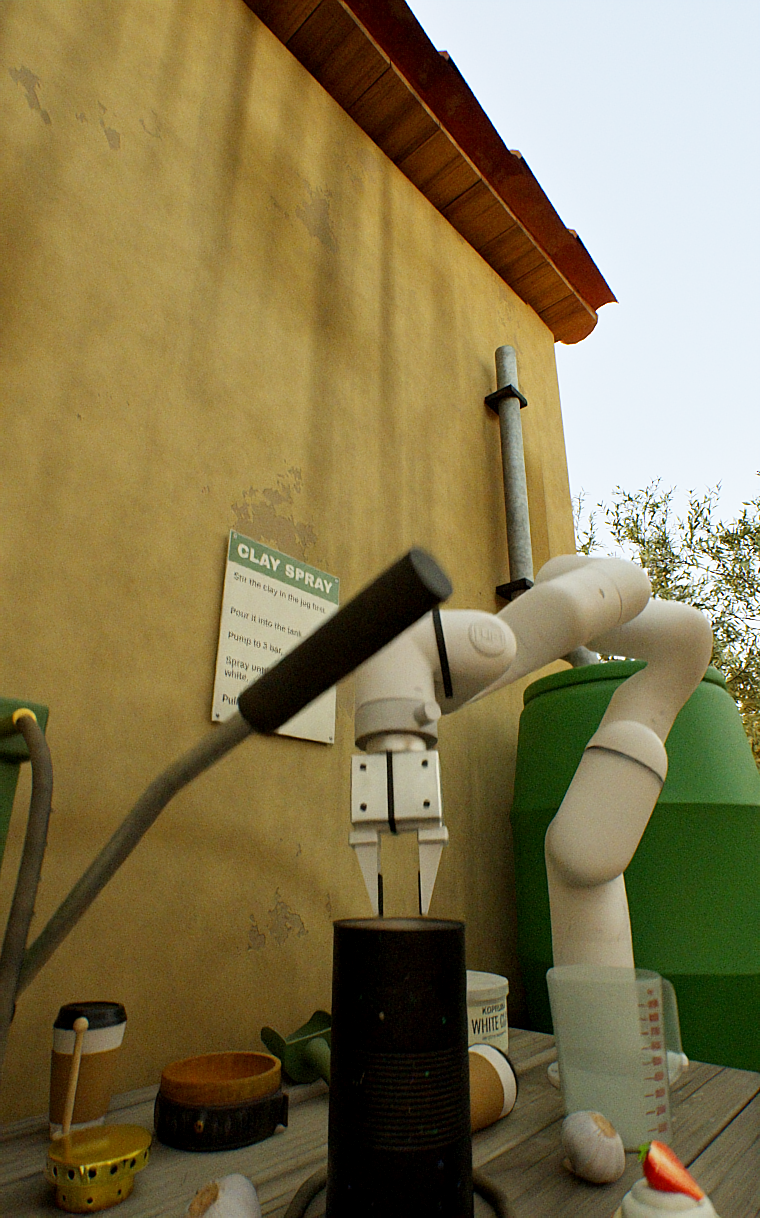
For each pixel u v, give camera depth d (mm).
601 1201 483
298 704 333
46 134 911
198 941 823
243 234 1189
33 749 420
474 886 1298
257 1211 404
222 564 987
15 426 788
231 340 1106
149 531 902
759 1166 540
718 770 1103
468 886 1282
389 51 1577
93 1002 646
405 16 1528
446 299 1777
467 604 1510
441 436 1586
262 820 940
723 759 1117
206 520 982
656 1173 375
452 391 1683
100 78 1009
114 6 1064
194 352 1036
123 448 898
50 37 953
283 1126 617
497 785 1442
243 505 1046
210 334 1071
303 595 1090
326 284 1357
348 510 1248
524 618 734
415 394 1536
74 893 425
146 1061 741
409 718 559
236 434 1068
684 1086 735
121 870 768
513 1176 521
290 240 1294
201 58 1204
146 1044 745
